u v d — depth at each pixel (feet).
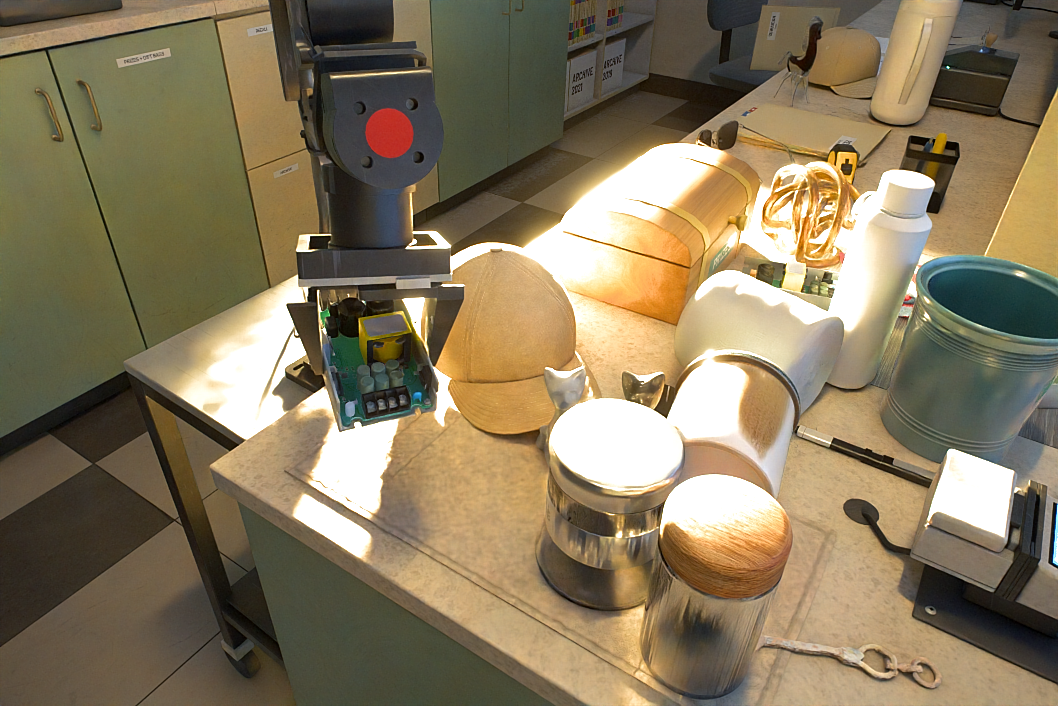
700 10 12.888
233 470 2.318
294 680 2.943
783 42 9.276
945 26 4.829
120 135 5.425
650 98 13.803
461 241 8.862
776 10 9.071
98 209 5.473
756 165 4.572
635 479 1.713
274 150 6.646
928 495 2.044
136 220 5.755
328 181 1.566
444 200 9.450
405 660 2.232
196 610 4.647
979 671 1.824
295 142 6.816
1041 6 9.296
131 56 5.299
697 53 13.271
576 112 12.053
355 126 1.289
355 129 1.290
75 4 5.081
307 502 2.217
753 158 4.669
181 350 3.085
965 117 5.478
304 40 1.433
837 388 2.745
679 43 13.364
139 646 4.436
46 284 5.336
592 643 1.851
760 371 2.196
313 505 2.208
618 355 2.880
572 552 1.858
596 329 3.026
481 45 8.654
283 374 2.970
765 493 1.607
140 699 4.170
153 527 5.180
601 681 1.776
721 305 2.509
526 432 2.489
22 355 5.363
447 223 9.250
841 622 1.927
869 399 2.696
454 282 2.608
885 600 1.986
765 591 1.510
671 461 1.765
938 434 2.374
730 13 9.452
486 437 2.463
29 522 5.187
